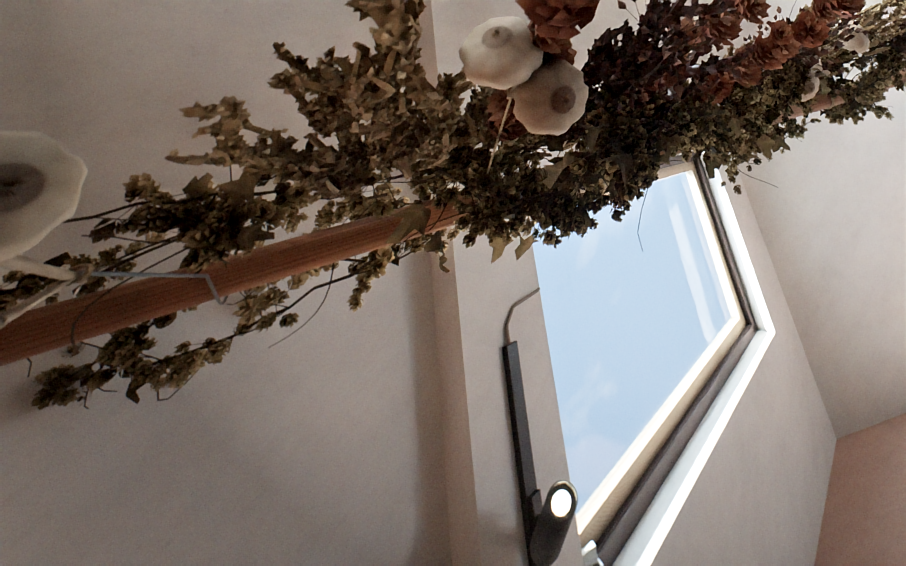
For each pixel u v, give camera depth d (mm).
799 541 1831
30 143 226
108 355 619
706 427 1804
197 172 832
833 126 3228
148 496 636
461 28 1442
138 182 482
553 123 355
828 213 3006
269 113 969
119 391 655
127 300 504
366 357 917
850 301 2794
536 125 350
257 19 1034
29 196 217
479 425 956
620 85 476
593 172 553
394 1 275
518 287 1186
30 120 700
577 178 586
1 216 208
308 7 1146
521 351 1111
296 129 998
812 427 2366
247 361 775
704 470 1567
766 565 1609
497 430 981
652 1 374
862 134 3182
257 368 781
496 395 1013
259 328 592
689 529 1397
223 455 708
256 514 708
